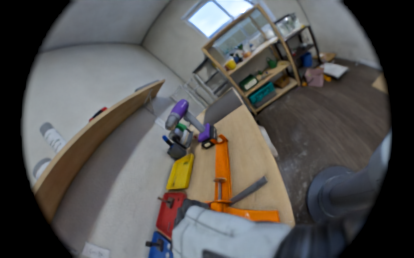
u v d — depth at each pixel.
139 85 0.711
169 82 1.153
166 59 1.277
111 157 0.325
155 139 0.604
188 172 0.405
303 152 0.600
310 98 0.755
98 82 0.380
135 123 0.535
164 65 1.320
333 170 0.282
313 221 0.213
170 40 1.066
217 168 0.300
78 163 0.153
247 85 1.218
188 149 0.621
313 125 0.618
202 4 0.714
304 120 0.733
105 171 0.269
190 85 1.581
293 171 0.589
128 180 0.338
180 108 0.369
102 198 0.194
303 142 0.645
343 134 0.310
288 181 0.574
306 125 0.690
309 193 0.355
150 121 0.643
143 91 0.475
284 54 0.992
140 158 0.454
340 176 0.194
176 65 1.350
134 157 0.429
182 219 0.070
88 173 0.197
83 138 0.161
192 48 1.162
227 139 0.366
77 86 0.238
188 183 0.371
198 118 0.901
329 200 0.184
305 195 0.388
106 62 0.469
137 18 0.556
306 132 0.660
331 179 0.242
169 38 1.043
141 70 0.822
